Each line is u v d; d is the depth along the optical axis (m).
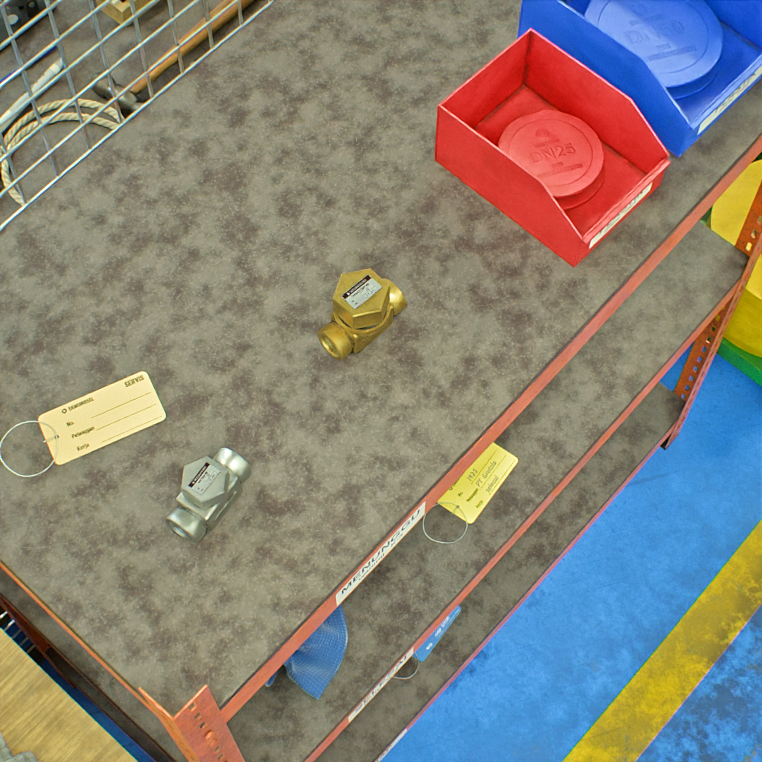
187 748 1.307
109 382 1.405
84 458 1.367
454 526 1.912
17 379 1.406
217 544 1.329
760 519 2.620
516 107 1.561
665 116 1.501
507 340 1.430
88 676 1.810
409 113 1.559
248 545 1.329
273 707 1.795
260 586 1.310
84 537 1.330
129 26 1.936
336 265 1.469
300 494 1.353
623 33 1.575
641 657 2.498
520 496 1.932
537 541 2.451
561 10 1.504
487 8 1.631
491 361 1.419
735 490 2.647
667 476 2.659
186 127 1.549
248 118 1.555
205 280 1.459
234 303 1.447
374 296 1.366
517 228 1.492
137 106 1.837
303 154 1.533
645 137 1.473
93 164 1.526
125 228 1.488
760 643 2.509
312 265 1.469
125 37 1.927
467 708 2.455
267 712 1.792
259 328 1.434
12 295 1.450
